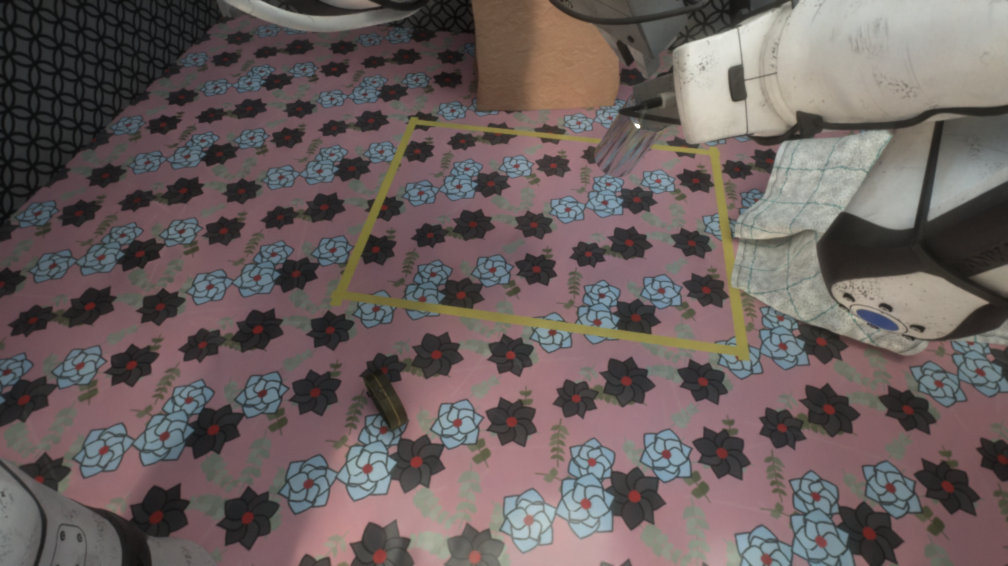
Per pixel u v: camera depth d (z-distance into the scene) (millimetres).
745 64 344
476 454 590
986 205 220
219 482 568
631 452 593
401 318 704
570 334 690
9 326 690
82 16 889
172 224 808
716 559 526
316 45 1150
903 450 597
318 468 579
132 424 608
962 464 588
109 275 745
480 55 911
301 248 780
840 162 690
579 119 988
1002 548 535
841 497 564
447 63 1108
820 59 305
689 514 552
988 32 228
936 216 256
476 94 1037
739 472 580
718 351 676
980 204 224
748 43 341
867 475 579
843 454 594
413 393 636
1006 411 628
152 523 542
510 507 555
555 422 614
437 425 611
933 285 273
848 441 603
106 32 937
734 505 558
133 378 645
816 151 718
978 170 282
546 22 882
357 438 600
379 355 668
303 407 623
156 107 1000
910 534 542
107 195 847
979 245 230
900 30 256
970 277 252
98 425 607
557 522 546
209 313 706
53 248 776
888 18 261
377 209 832
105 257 766
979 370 662
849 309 339
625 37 416
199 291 729
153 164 896
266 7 228
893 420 620
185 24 1117
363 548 529
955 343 687
